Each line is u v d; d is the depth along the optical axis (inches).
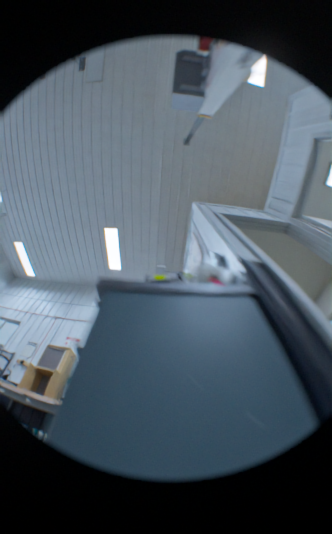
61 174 125.99
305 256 92.23
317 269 98.47
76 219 149.14
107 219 150.82
